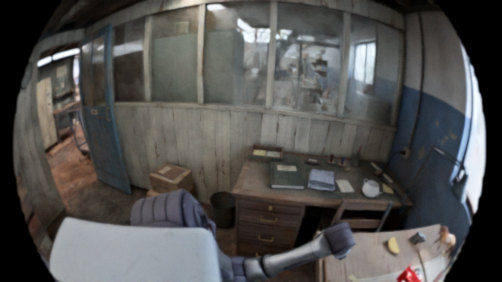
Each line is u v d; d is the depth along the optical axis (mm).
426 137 990
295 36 3836
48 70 2590
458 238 373
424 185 953
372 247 622
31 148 1040
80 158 2837
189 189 1970
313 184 1250
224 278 409
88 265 99
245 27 3280
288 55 12639
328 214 1460
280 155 1668
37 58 804
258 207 1255
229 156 1891
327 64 4784
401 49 1197
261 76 4338
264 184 1305
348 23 1241
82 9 1046
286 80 14023
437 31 607
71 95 3837
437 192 778
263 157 1563
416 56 1026
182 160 2014
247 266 470
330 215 1448
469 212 355
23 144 856
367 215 1728
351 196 1178
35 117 1080
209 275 126
